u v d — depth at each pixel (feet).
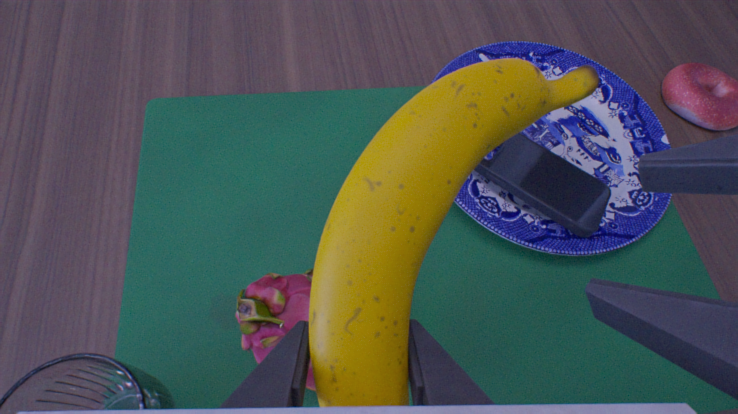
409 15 1.711
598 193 1.296
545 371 1.122
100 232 1.211
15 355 1.055
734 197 1.436
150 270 1.161
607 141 1.454
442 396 0.355
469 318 1.169
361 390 0.382
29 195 1.244
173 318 1.109
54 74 1.445
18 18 1.544
